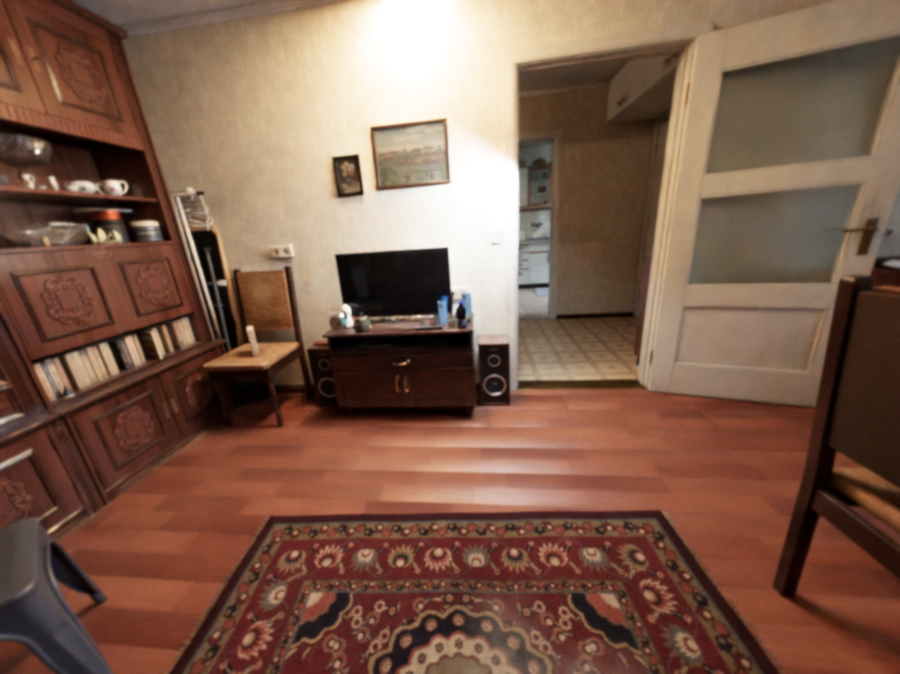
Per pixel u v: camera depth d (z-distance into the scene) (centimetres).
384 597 114.2
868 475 91.0
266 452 198.5
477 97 194.6
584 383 250.6
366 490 163.2
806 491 96.2
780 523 131.3
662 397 225.0
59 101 159.3
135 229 199.3
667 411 208.9
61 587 128.1
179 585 124.9
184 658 102.2
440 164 206.7
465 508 148.4
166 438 198.6
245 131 215.1
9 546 93.3
